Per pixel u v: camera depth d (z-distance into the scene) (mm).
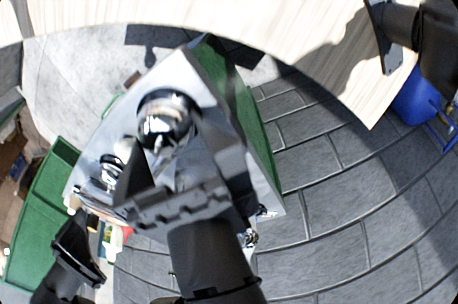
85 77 772
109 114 162
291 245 418
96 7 67
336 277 258
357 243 285
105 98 983
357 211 348
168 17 110
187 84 148
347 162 464
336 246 327
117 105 154
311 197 480
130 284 543
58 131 1112
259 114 813
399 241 176
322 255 336
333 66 152
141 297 464
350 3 72
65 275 63
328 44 129
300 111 729
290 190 540
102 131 182
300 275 330
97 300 712
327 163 514
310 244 383
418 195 188
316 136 606
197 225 96
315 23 111
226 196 99
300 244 404
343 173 454
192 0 98
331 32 114
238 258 85
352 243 297
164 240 108
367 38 101
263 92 975
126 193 101
